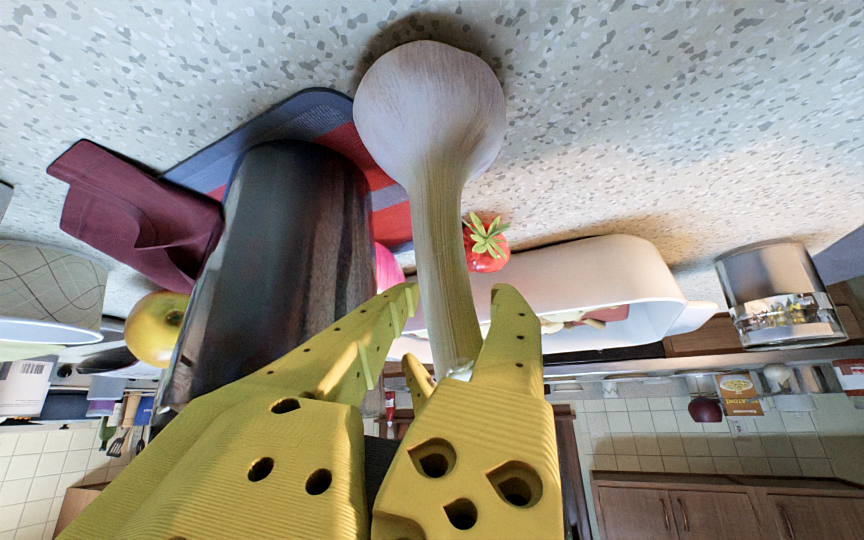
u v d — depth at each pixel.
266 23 0.117
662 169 0.197
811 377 1.353
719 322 1.419
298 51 0.127
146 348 0.306
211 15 0.114
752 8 0.117
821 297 0.266
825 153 0.189
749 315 0.288
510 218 0.244
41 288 0.248
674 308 0.264
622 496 1.590
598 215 0.244
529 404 0.052
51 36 0.119
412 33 0.122
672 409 1.865
